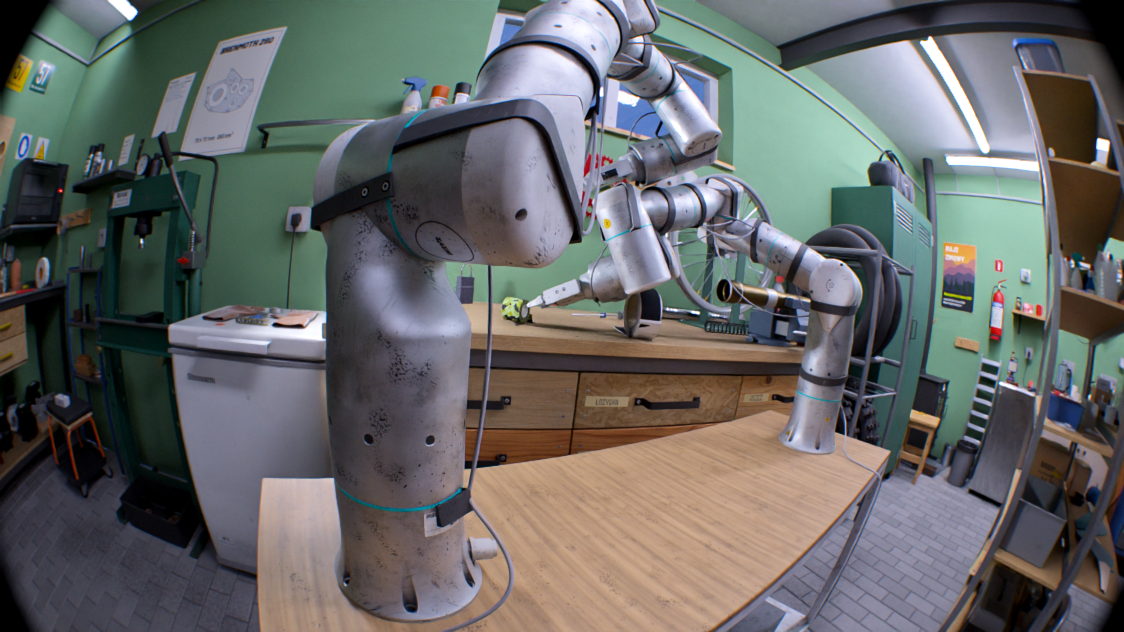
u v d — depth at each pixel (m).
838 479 0.650
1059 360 0.983
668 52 1.696
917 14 0.744
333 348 0.274
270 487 0.424
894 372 1.803
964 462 1.723
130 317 0.811
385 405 0.272
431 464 0.297
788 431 0.855
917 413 2.142
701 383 1.059
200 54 0.836
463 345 0.314
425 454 0.292
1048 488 0.356
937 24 0.655
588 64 0.305
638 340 0.999
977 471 1.554
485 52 1.341
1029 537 0.296
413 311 0.279
